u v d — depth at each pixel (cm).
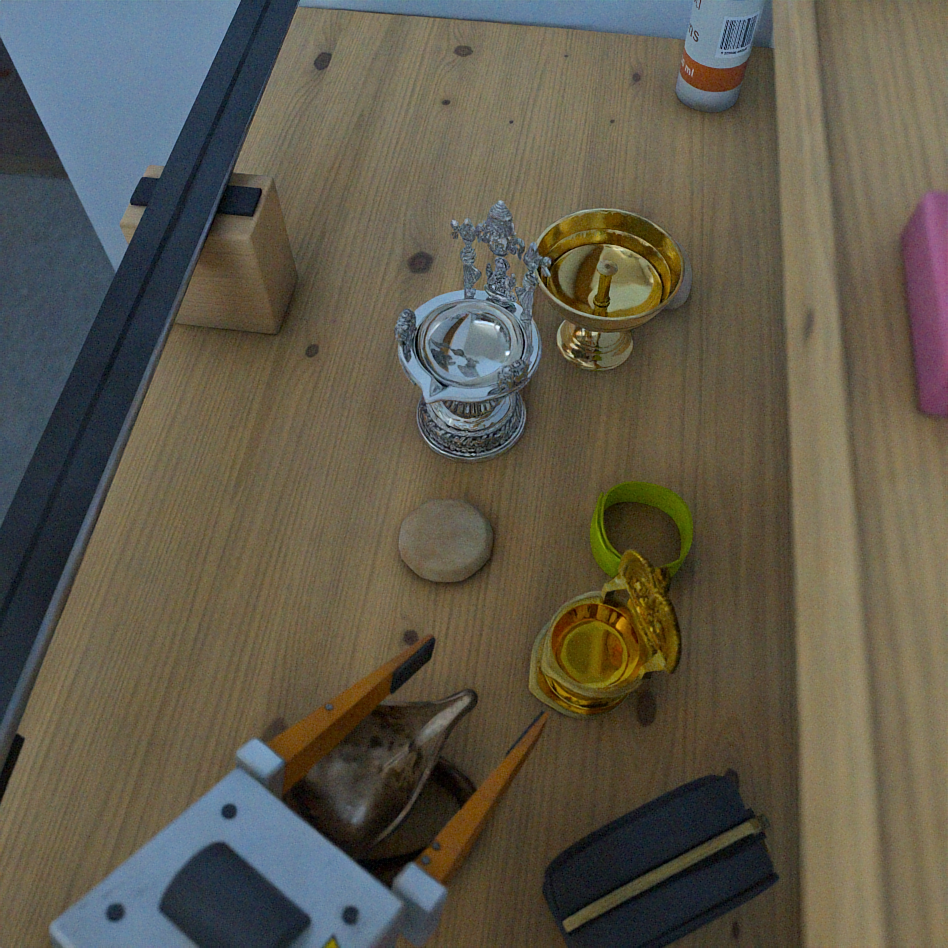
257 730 50.8
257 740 37.1
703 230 70.8
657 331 65.5
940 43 33.1
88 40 101.7
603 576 55.5
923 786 19.4
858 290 26.8
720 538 56.9
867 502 23.1
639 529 57.2
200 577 55.6
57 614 44.2
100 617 54.3
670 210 71.9
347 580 55.5
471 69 81.4
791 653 52.9
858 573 21.0
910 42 33.1
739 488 58.7
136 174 118.8
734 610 54.4
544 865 47.0
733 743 50.3
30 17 100.1
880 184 29.2
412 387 63.0
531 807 48.6
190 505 58.2
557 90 79.8
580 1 89.4
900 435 24.1
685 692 51.8
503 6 91.0
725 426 61.2
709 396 62.5
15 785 49.2
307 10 86.3
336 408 62.1
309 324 66.0
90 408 48.6
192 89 105.6
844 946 17.1
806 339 25.9
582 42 83.4
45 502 45.8
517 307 56.2
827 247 26.3
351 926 31.3
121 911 30.0
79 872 46.9
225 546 56.7
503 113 78.2
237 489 58.8
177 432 61.2
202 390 63.0
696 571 55.7
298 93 79.7
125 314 52.0
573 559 56.2
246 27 65.0
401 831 47.9
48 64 105.4
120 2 96.9
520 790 49.0
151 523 57.6
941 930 18.0
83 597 55.0
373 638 53.5
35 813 48.4
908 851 18.7
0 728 40.1
